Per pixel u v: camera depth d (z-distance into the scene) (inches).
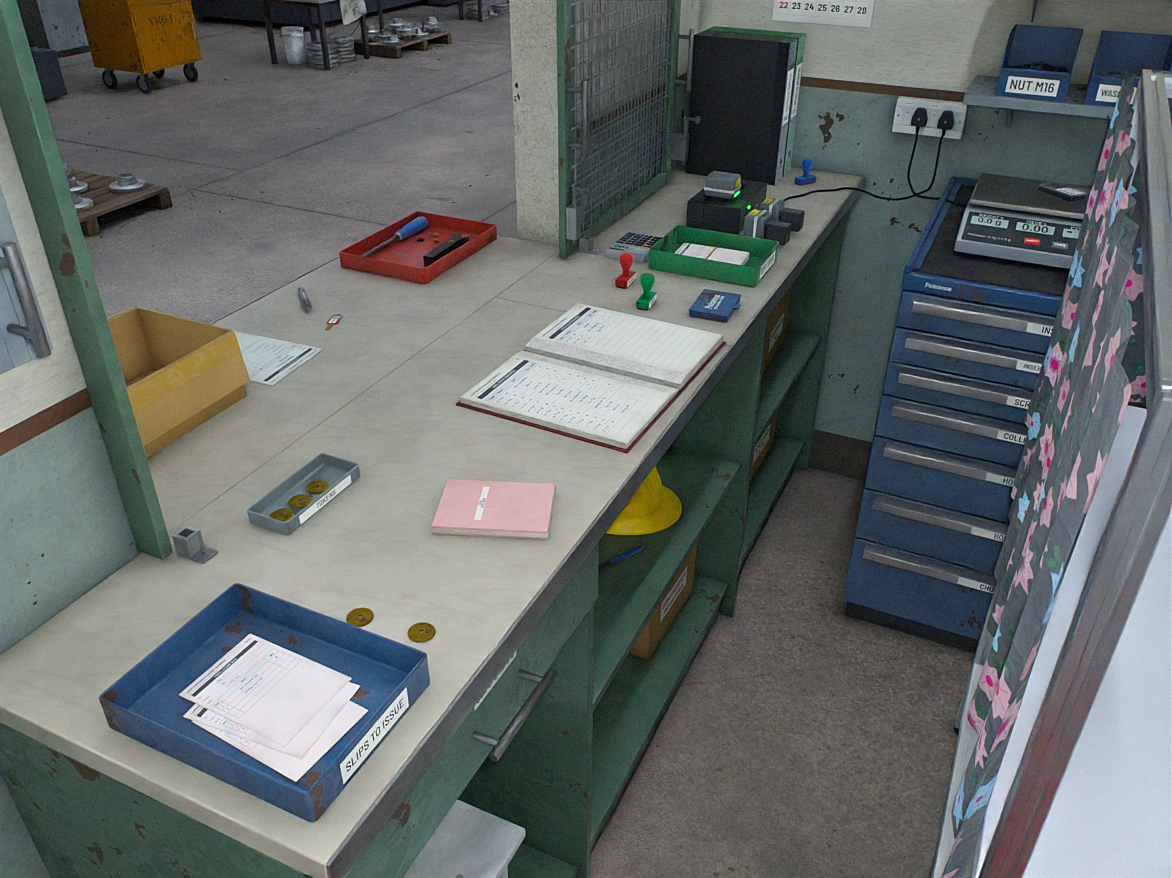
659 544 80.60
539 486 53.11
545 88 79.44
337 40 344.60
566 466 55.83
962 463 84.67
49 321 41.28
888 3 95.50
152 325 63.18
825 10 98.22
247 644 42.95
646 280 73.59
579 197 86.57
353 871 37.06
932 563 91.39
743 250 84.05
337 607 45.49
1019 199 83.36
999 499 85.79
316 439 58.15
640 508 81.82
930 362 82.45
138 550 48.54
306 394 62.83
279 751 38.06
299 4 328.44
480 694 42.60
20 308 36.06
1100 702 45.19
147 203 210.99
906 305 80.97
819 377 117.43
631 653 90.39
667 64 94.27
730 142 101.17
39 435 42.13
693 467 90.51
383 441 58.01
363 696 40.63
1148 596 51.57
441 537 50.09
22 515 42.28
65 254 39.64
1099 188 55.48
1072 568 53.52
